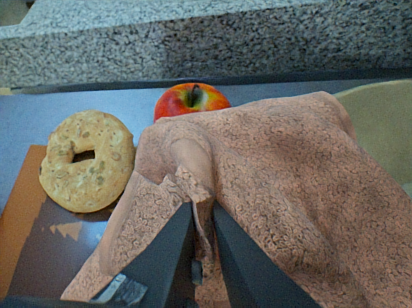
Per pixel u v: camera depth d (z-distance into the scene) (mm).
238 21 252
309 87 241
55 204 212
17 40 315
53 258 183
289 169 119
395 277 107
